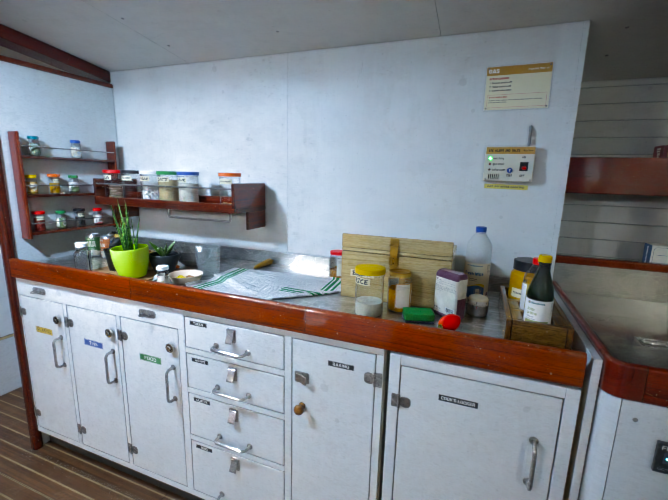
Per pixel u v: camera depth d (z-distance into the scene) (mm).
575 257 1439
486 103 1358
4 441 1859
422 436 1033
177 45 1622
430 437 1024
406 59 1436
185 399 1386
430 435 1023
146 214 2076
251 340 1222
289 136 1673
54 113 1748
